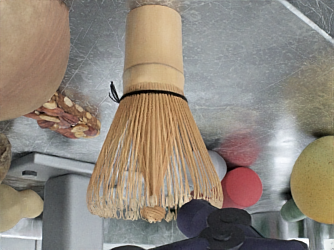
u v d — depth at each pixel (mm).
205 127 397
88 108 347
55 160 491
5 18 168
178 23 215
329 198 386
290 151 484
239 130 406
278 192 761
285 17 220
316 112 360
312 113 362
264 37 241
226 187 539
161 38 204
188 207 124
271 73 287
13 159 511
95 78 293
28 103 208
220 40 245
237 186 542
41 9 181
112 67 277
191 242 93
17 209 643
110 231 872
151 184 193
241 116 369
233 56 264
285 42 246
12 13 169
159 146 175
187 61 270
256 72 285
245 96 325
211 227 99
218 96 325
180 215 124
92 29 232
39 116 320
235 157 507
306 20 223
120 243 883
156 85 195
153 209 187
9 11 168
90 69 279
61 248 491
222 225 99
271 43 247
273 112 359
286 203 817
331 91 316
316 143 412
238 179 546
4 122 379
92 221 521
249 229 108
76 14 218
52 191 532
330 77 292
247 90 314
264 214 1035
